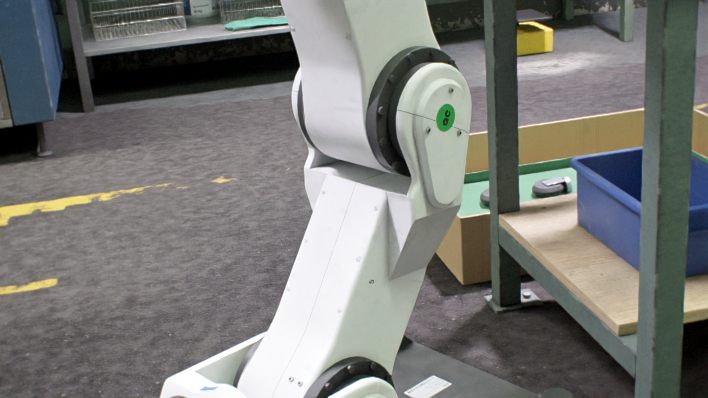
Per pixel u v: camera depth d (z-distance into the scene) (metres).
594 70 3.606
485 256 2.031
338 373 1.075
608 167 1.773
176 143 3.138
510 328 1.856
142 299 2.092
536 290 1.995
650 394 1.363
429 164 1.054
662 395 1.366
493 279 1.938
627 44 3.954
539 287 2.006
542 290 1.993
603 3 4.582
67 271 2.259
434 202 1.078
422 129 1.035
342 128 1.074
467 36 4.320
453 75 1.064
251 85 3.780
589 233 1.743
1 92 2.976
